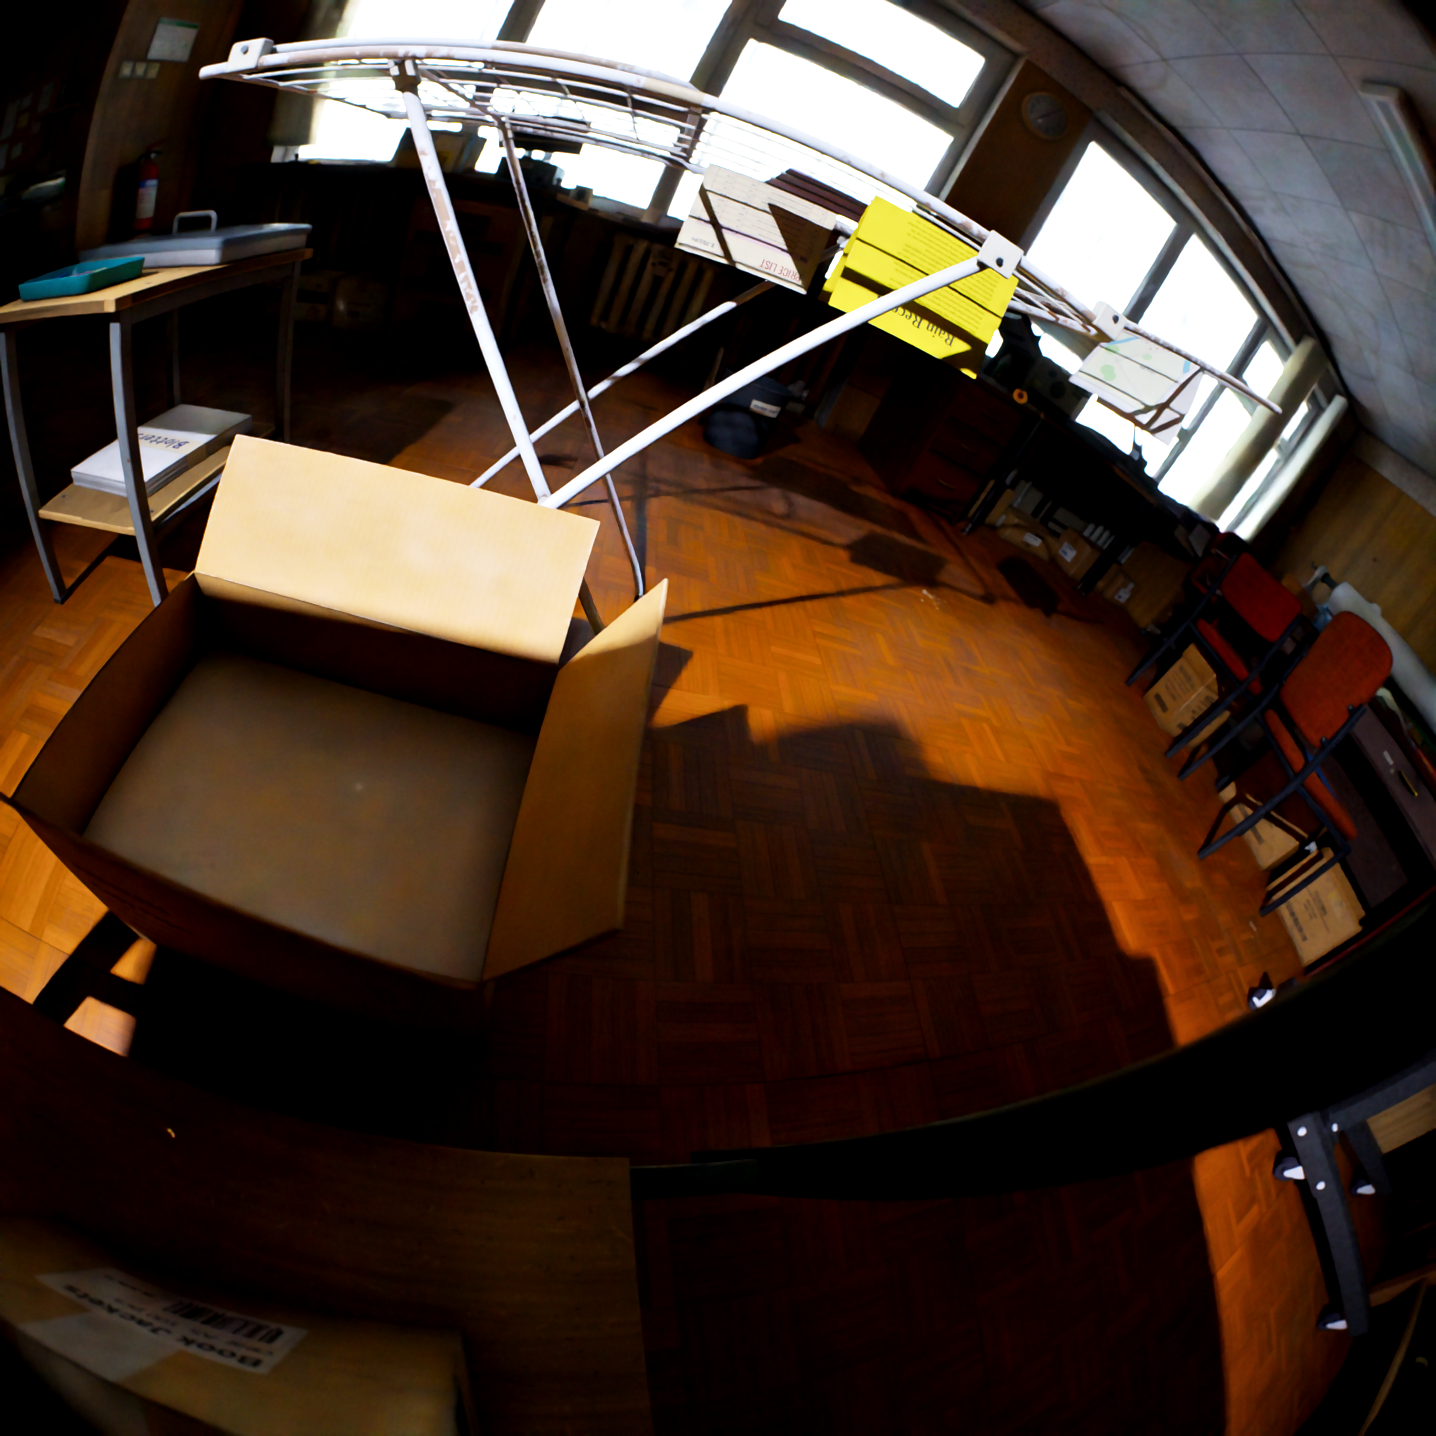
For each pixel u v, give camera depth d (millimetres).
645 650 379
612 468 522
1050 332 2543
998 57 1346
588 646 476
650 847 725
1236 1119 99
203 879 311
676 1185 302
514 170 531
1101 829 1214
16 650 395
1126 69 1099
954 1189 189
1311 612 1629
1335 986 88
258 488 397
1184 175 1580
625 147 557
